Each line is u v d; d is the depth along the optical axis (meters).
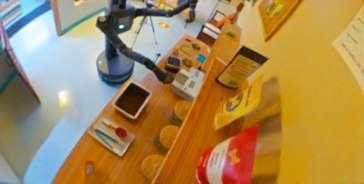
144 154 0.765
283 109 0.308
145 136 0.824
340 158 0.099
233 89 0.545
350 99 0.120
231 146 0.272
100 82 1.837
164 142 0.667
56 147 1.183
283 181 0.186
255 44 0.775
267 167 0.250
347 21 0.141
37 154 1.011
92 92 1.720
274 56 0.486
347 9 0.135
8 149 0.774
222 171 0.246
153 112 0.925
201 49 1.706
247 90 0.367
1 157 0.590
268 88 0.430
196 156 0.357
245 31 1.210
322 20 0.246
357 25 0.107
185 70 1.421
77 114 1.496
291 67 0.350
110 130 0.761
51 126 1.269
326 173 0.111
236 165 0.230
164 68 1.338
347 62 0.142
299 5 0.406
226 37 1.150
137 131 0.823
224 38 1.125
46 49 1.710
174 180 0.305
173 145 0.354
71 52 1.884
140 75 2.133
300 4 0.399
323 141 0.151
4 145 0.752
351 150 0.085
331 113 0.158
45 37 1.801
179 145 0.359
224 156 0.270
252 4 1.536
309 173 0.144
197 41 1.771
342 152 0.101
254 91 0.335
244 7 2.273
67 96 1.545
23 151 0.913
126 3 1.221
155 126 0.880
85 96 1.653
